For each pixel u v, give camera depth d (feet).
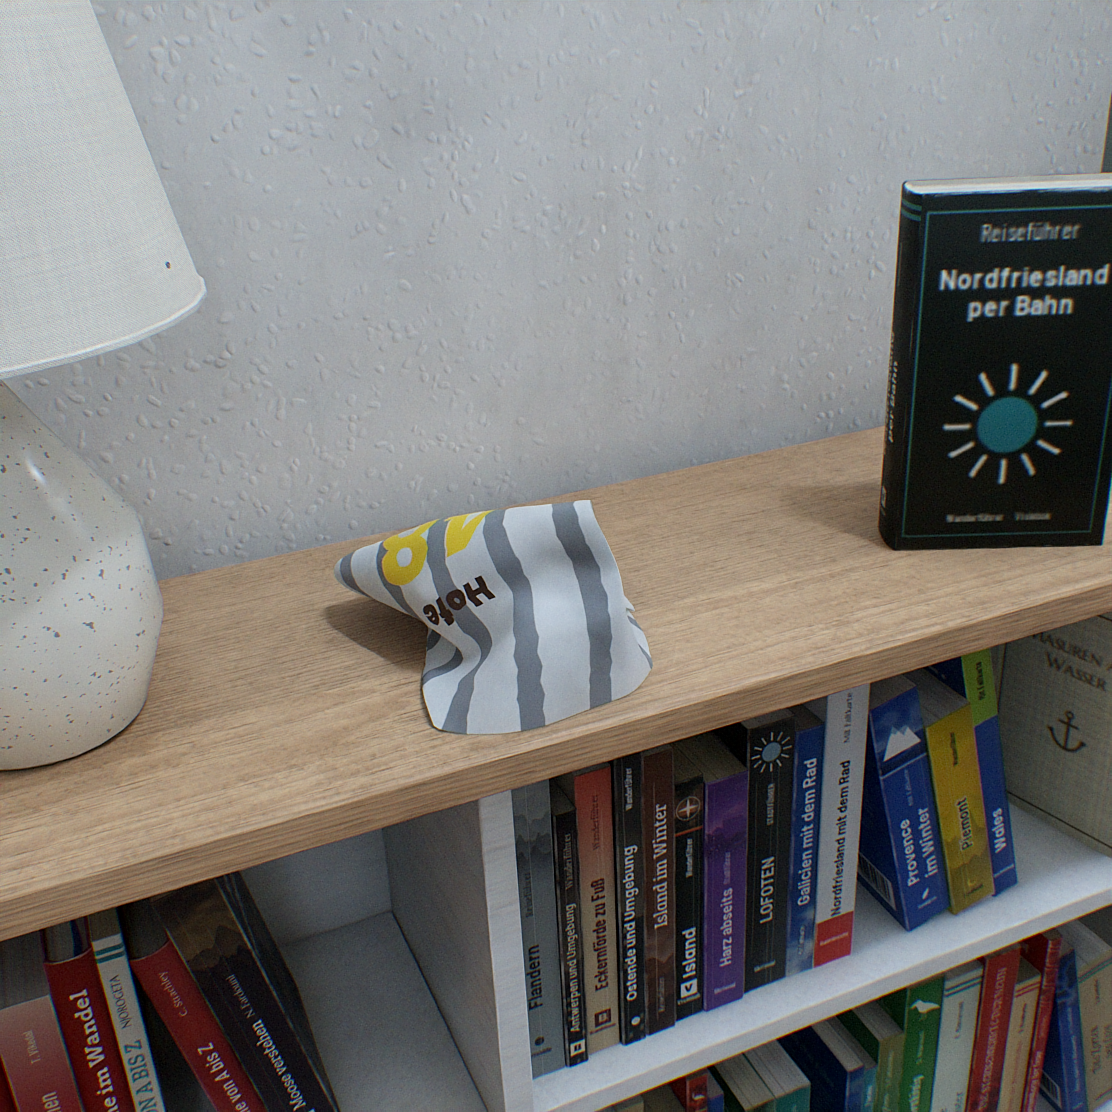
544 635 1.984
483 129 2.553
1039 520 2.473
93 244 1.603
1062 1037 3.380
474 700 2.000
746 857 2.614
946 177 3.053
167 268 1.735
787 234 2.934
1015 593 2.334
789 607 2.323
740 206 2.856
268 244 2.467
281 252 2.483
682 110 2.712
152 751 1.990
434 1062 2.650
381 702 2.090
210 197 2.391
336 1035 2.728
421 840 2.584
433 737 1.991
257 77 2.345
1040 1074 3.604
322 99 2.406
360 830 1.892
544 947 2.472
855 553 2.512
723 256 2.887
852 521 2.648
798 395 3.120
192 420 2.537
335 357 2.607
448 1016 2.715
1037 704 3.174
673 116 2.709
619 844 2.443
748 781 2.543
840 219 2.977
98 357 2.419
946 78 2.948
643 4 2.589
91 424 2.460
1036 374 2.348
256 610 2.404
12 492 1.813
